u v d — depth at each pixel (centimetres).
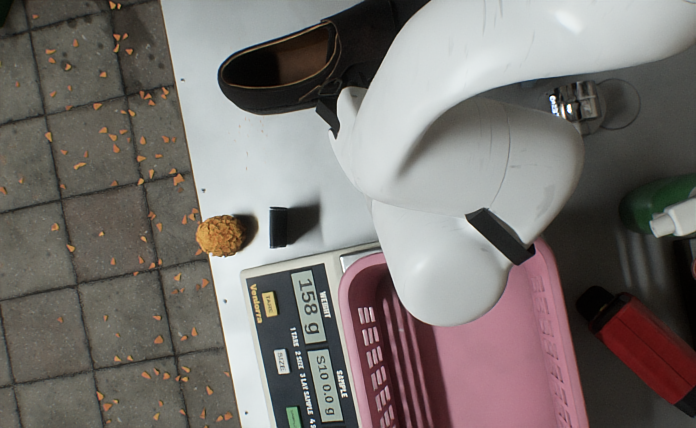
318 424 81.6
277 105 84.6
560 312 65.3
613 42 34.6
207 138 89.9
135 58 177.2
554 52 35.6
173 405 176.4
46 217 180.4
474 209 46.2
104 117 178.3
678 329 82.8
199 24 90.0
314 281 80.3
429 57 38.6
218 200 89.8
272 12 88.8
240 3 89.3
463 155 43.9
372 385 69.9
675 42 34.6
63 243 179.9
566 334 65.2
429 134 43.3
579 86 78.5
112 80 178.0
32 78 180.7
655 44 34.5
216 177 89.8
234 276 89.5
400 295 50.0
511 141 44.9
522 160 45.0
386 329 75.9
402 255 49.5
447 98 38.2
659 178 83.0
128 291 177.7
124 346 177.9
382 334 76.0
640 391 83.4
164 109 176.3
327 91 82.2
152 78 176.7
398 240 50.6
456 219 49.4
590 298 81.8
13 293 181.7
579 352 84.2
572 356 65.1
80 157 179.2
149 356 177.1
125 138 177.6
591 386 84.1
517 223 47.3
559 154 45.8
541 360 73.9
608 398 83.8
